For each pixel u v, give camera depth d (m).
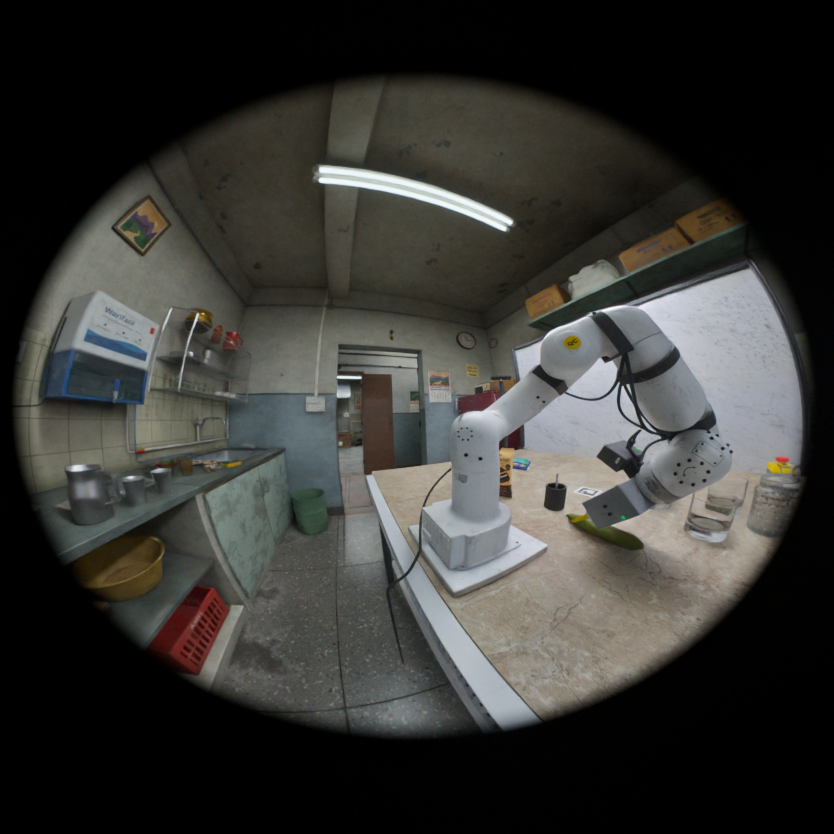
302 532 1.164
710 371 0.256
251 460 0.920
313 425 1.573
